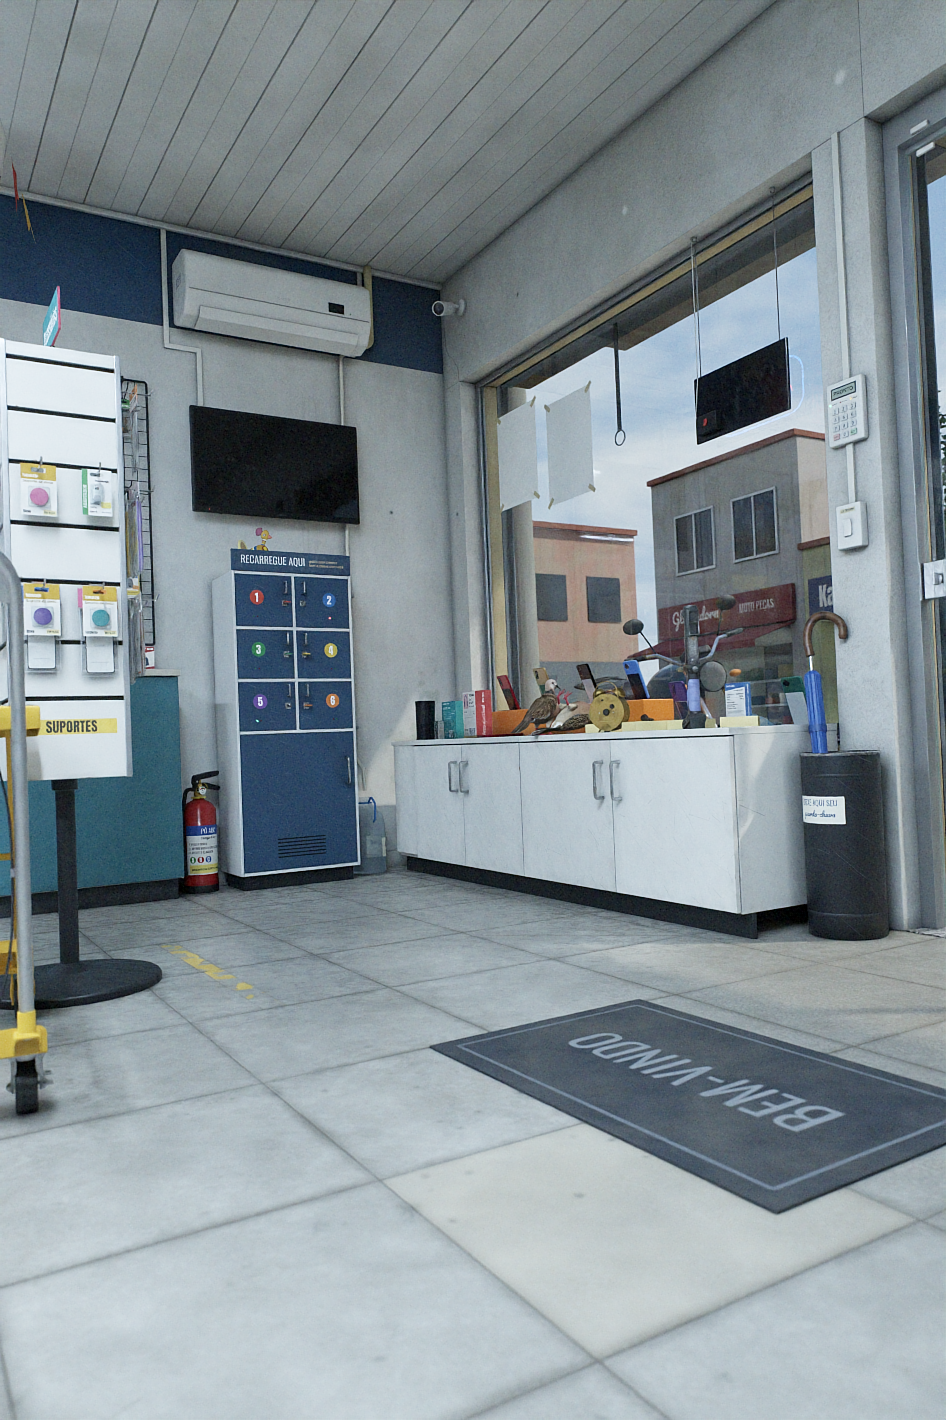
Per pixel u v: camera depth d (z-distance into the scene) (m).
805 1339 0.912
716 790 2.682
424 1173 1.294
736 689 3.168
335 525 4.444
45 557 2.306
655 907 2.983
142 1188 1.282
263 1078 1.690
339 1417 0.831
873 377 2.723
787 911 3.021
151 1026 2.037
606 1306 0.977
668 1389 0.850
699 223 3.278
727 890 2.655
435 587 4.688
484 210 4.099
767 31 3.016
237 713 3.897
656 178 3.451
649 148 3.478
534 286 4.093
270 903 3.582
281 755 3.979
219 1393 0.868
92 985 2.298
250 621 3.937
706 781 2.713
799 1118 1.414
